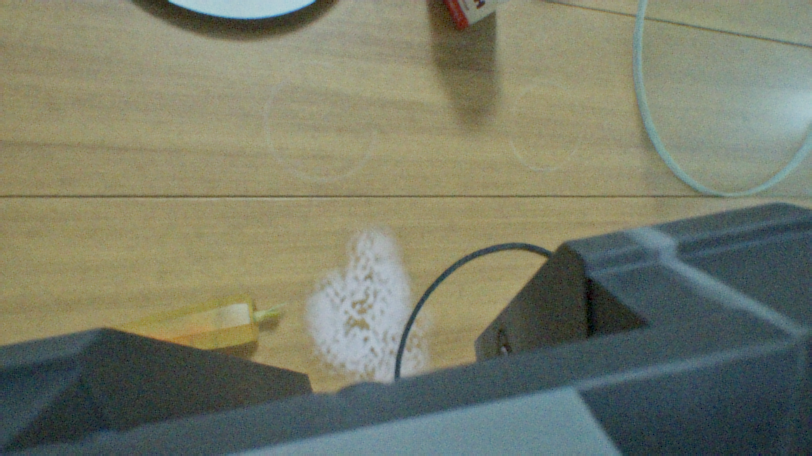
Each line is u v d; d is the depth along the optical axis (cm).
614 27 36.3
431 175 32.7
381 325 32.9
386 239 32.2
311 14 28.5
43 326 25.9
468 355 35.8
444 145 32.7
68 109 24.9
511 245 35.2
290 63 28.4
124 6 25.1
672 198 40.9
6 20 23.5
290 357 31.0
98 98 25.3
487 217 34.7
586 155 37.1
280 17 27.9
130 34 25.4
